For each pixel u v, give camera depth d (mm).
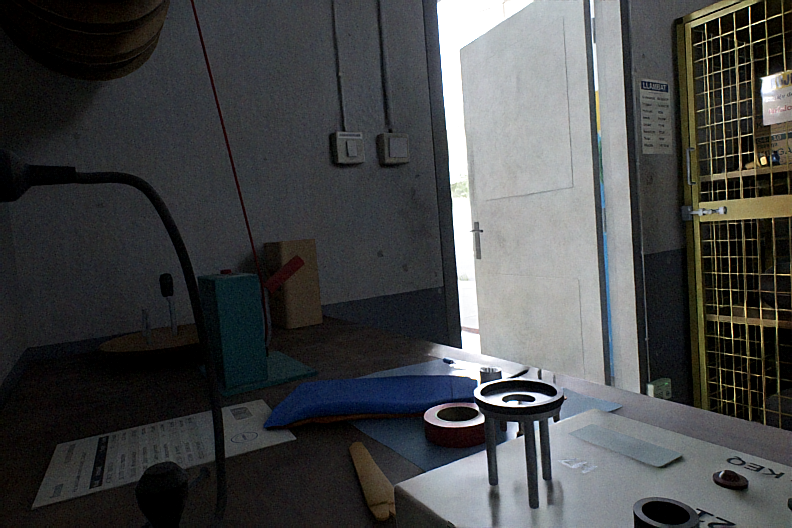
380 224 1405
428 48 1480
